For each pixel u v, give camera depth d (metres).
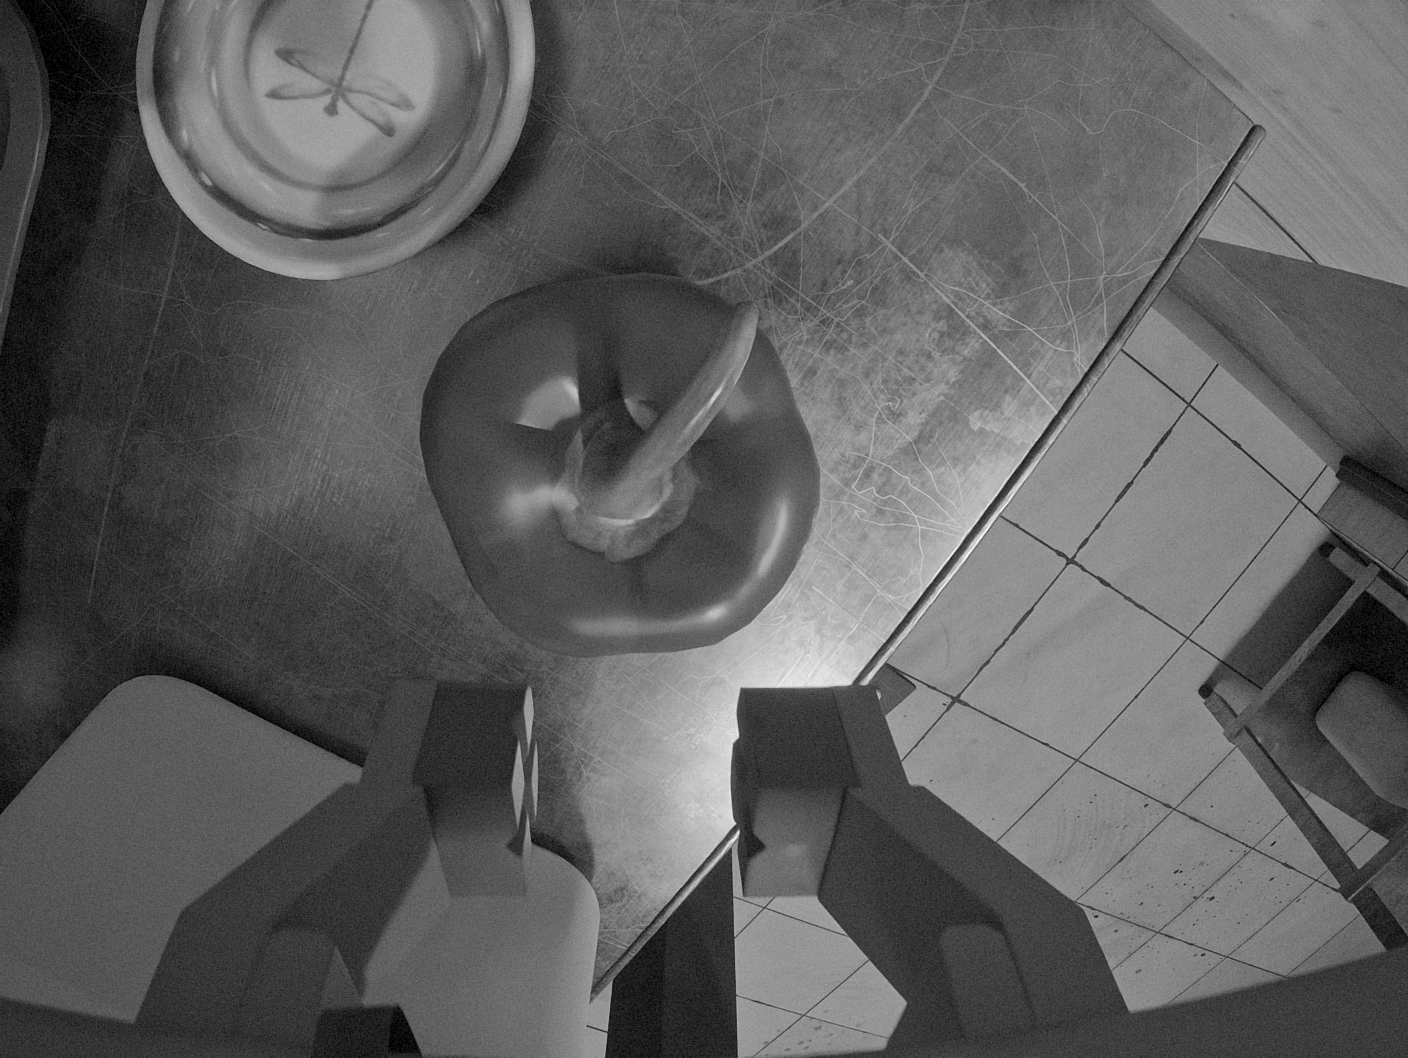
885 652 0.243
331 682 0.252
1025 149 0.179
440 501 0.153
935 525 0.226
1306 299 0.624
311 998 0.051
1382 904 0.853
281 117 0.168
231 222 0.168
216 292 0.195
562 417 0.149
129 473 0.218
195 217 0.164
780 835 0.078
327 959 0.054
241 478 0.219
